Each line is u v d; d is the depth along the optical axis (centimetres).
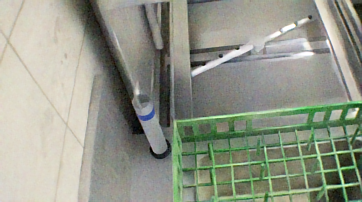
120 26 73.6
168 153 88.6
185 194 82.7
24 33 47.3
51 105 54.0
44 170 49.3
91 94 71.3
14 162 41.8
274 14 126.6
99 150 66.7
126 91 101.2
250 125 85.0
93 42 76.7
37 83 50.1
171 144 90.9
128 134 89.1
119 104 92.6
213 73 114.8
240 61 115.9
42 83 51.7
